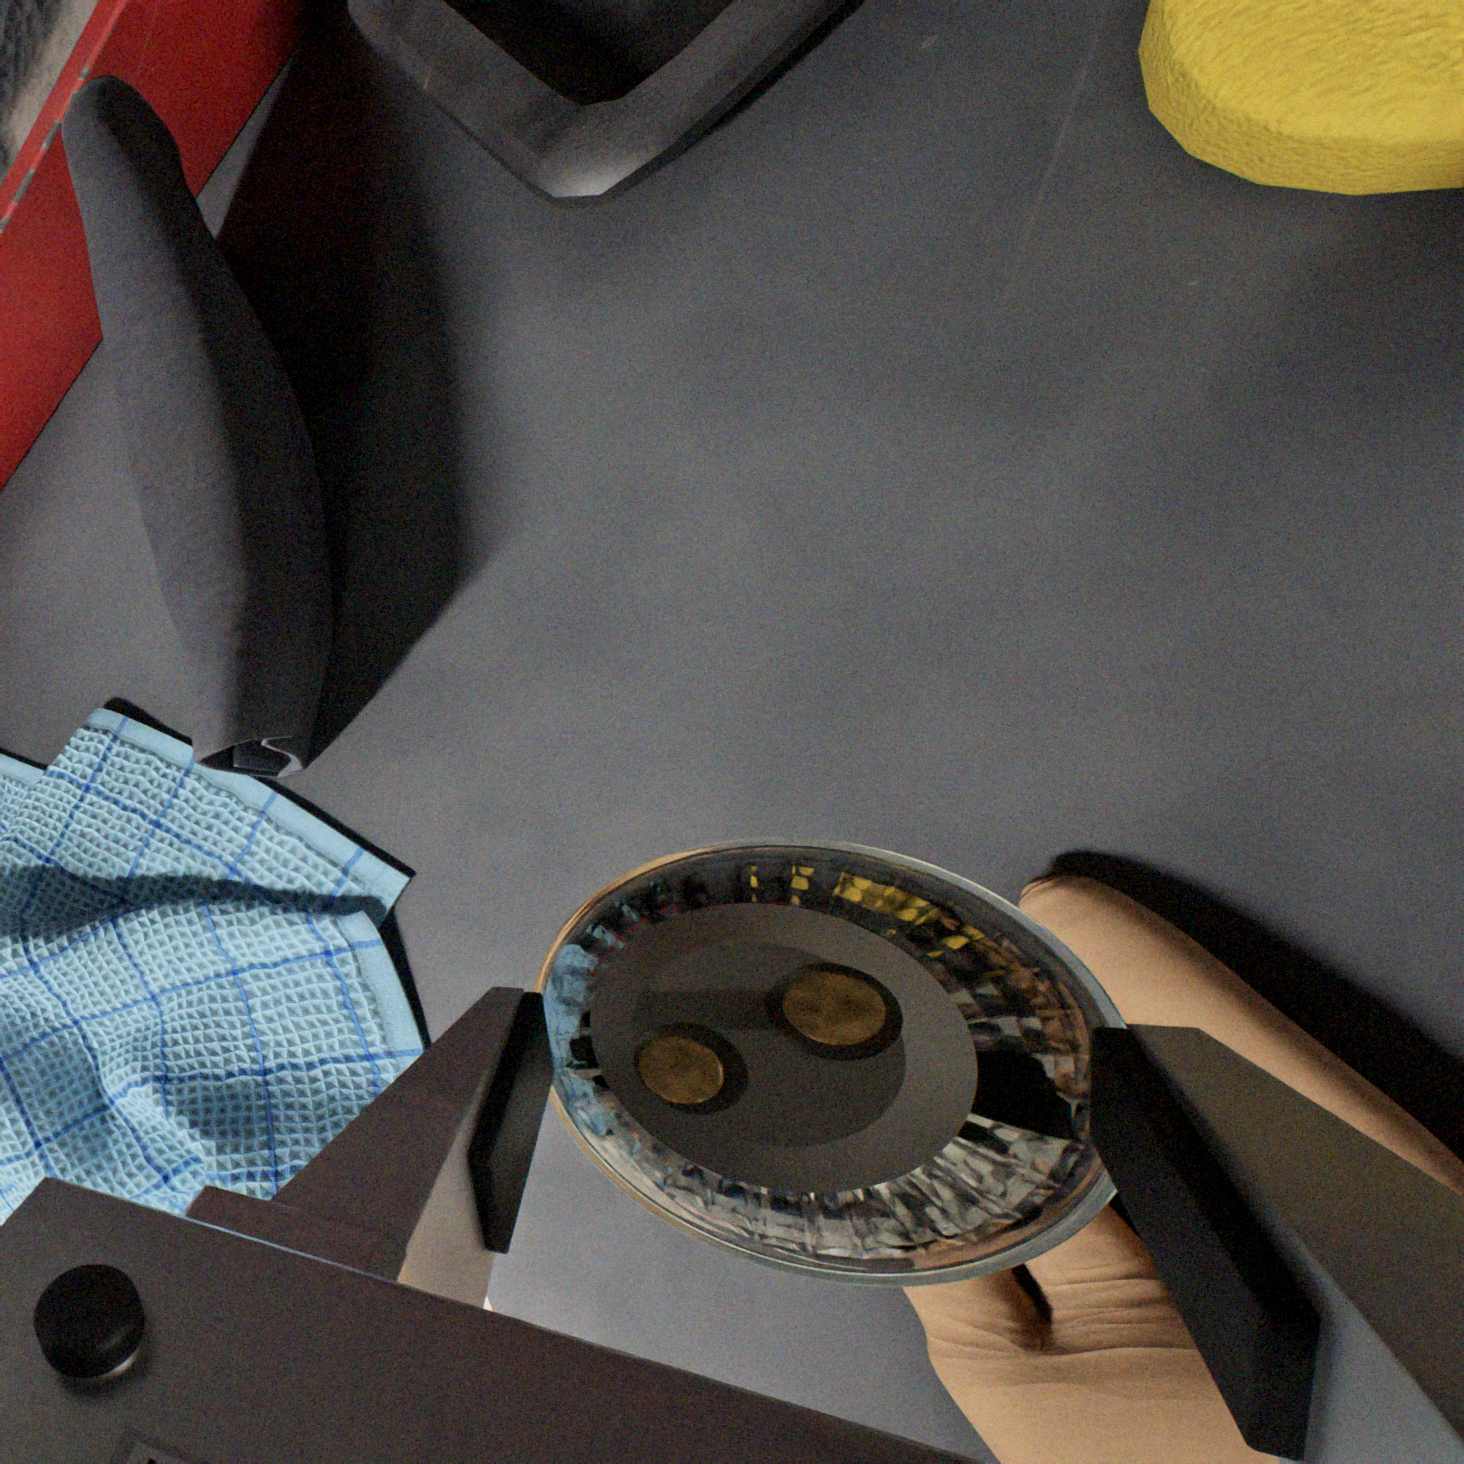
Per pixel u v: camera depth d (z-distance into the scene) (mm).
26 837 369
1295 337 155
